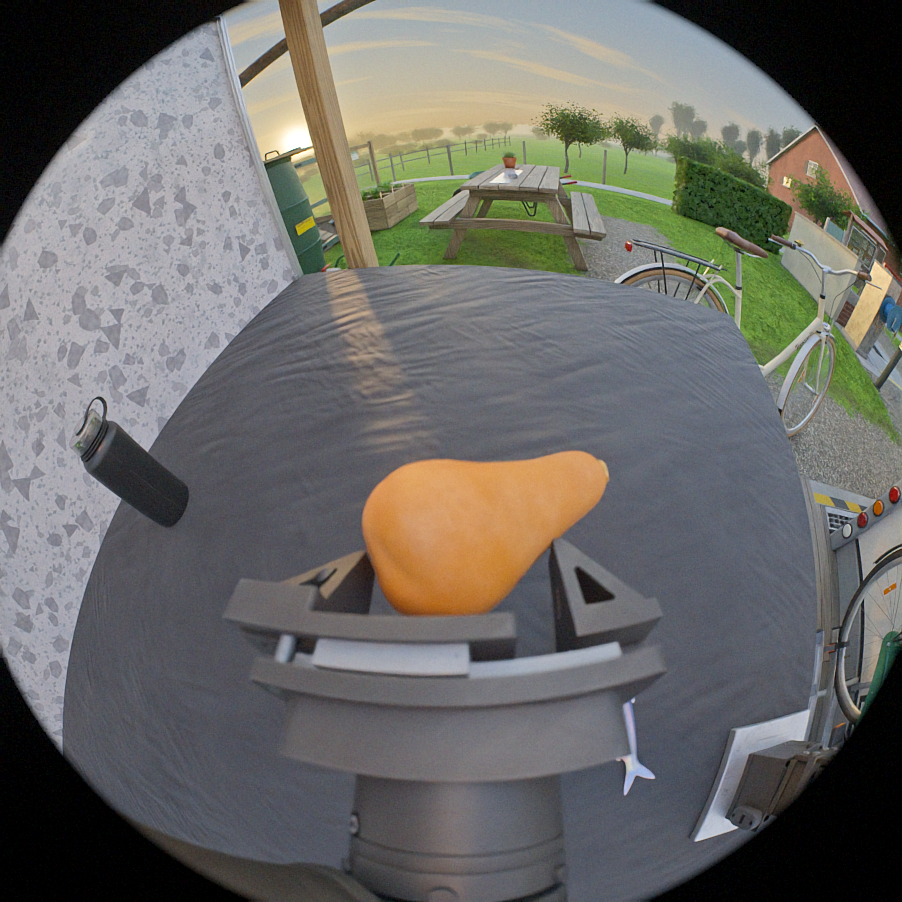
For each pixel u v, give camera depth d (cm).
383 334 59.9
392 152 2337.2
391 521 10.3
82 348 31.0
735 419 39.8
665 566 30.3
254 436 49.0
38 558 22.0
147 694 23.5
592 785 17.7
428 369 52.3
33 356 19.7
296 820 16.1
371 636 7.1
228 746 21.4
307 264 153.5
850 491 90.1
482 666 6.9
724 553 29.3
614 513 35.0
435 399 48.3
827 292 194.1
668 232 312.3
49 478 26.7
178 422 55.4
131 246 33.9
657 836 10.5
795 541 26.7
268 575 35.1
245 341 68.8
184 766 17.7
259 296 75.8
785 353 96.3
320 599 8.6
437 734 5.1
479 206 379.6
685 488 35.2
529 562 11.6
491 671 6.7
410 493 10.7
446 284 69.2
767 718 15.0
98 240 25.5
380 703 5.6
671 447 38.9
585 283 65.2
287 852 12.3
